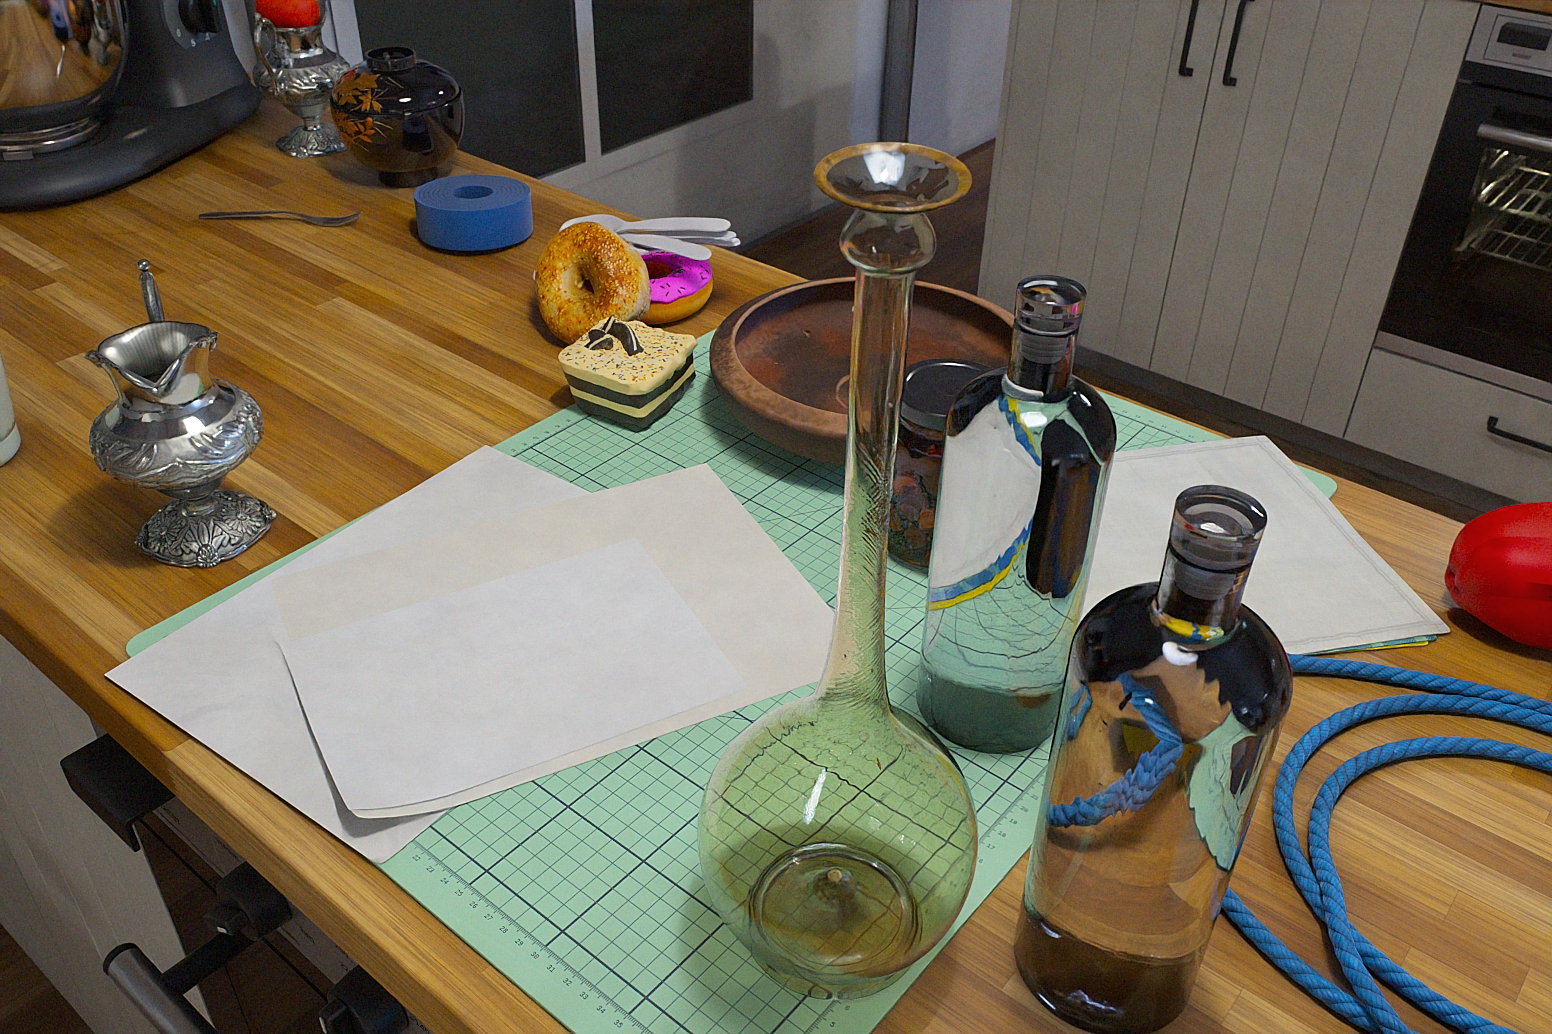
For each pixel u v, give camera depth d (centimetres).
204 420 73.5
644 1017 53.4
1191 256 251.5
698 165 309.5
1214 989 55.0
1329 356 242.6
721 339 89.6
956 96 374.3
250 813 62.1
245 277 108.7
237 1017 90.1
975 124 388.7
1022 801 63.0
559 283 98.7
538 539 79.3
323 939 66.8
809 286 96.2
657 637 72.1
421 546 78.6
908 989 54.8
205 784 63.5
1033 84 256.9
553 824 61.5
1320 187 230.0
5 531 79.8
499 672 69.6
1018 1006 54.3
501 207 111.1
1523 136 200.9
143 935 99.5
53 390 93.5
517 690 68.5
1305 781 64.7
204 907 81.6
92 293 105.9
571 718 67.0
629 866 59.6
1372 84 217.0
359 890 58.6
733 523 81.0
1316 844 60.2
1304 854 61.0
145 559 77.8
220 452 73.6
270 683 68.9
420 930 56.9
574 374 89.1
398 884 58.8
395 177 124.3
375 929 56.9
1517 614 70.8
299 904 61.5
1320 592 76.2
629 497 83.1
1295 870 59.3
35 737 92.2
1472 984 55.4
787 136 331.4
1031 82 257.0
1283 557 78.6
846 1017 53.5
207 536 77.6
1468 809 63.3
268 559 77.9
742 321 91.5
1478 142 210.7
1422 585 77.4
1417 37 209.6
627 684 69.1
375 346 99.4
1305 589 76.4
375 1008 62.0
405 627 72.5
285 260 111.4
